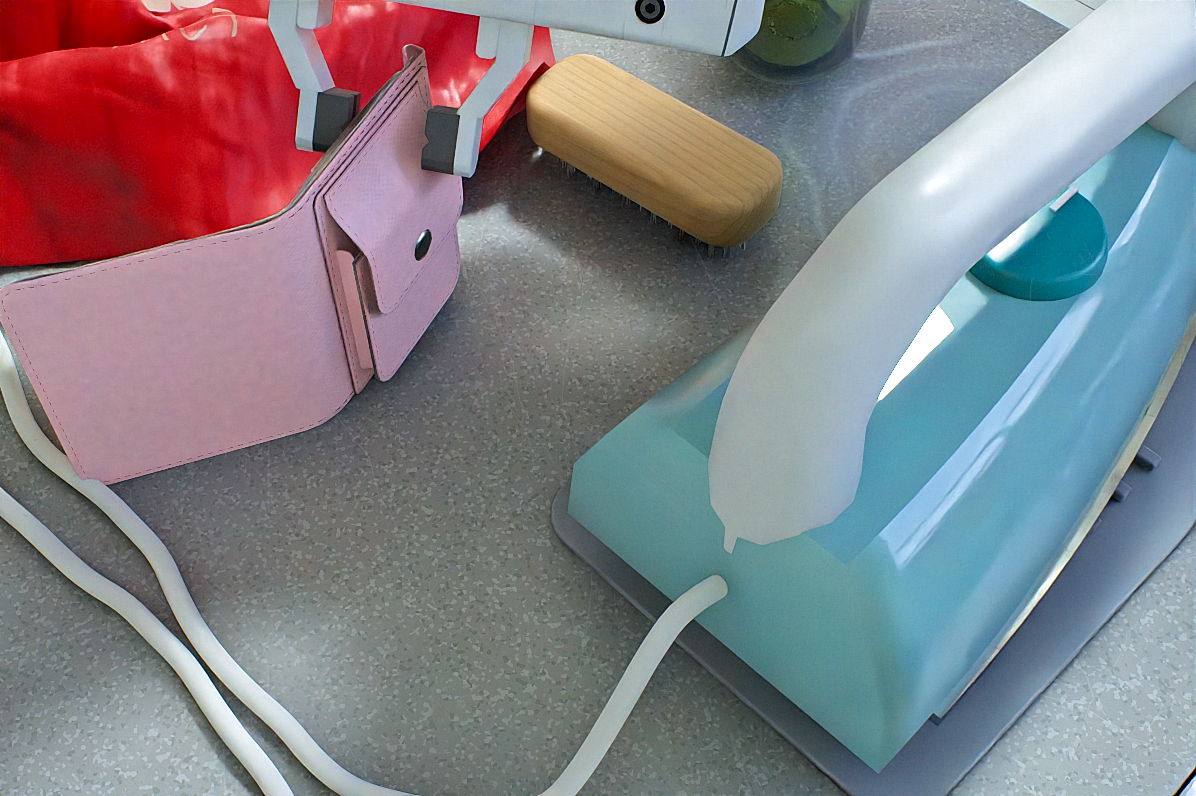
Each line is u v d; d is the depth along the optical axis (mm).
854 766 425
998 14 612
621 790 424
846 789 421
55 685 443
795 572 376
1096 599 455
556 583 462
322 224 439
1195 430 490
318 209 433
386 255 454
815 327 344
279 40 442
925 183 347
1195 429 490
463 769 428
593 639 451
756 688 439
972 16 611
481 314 523
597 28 431
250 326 448
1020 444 398
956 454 389
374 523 475
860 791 420
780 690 415
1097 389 420
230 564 466
